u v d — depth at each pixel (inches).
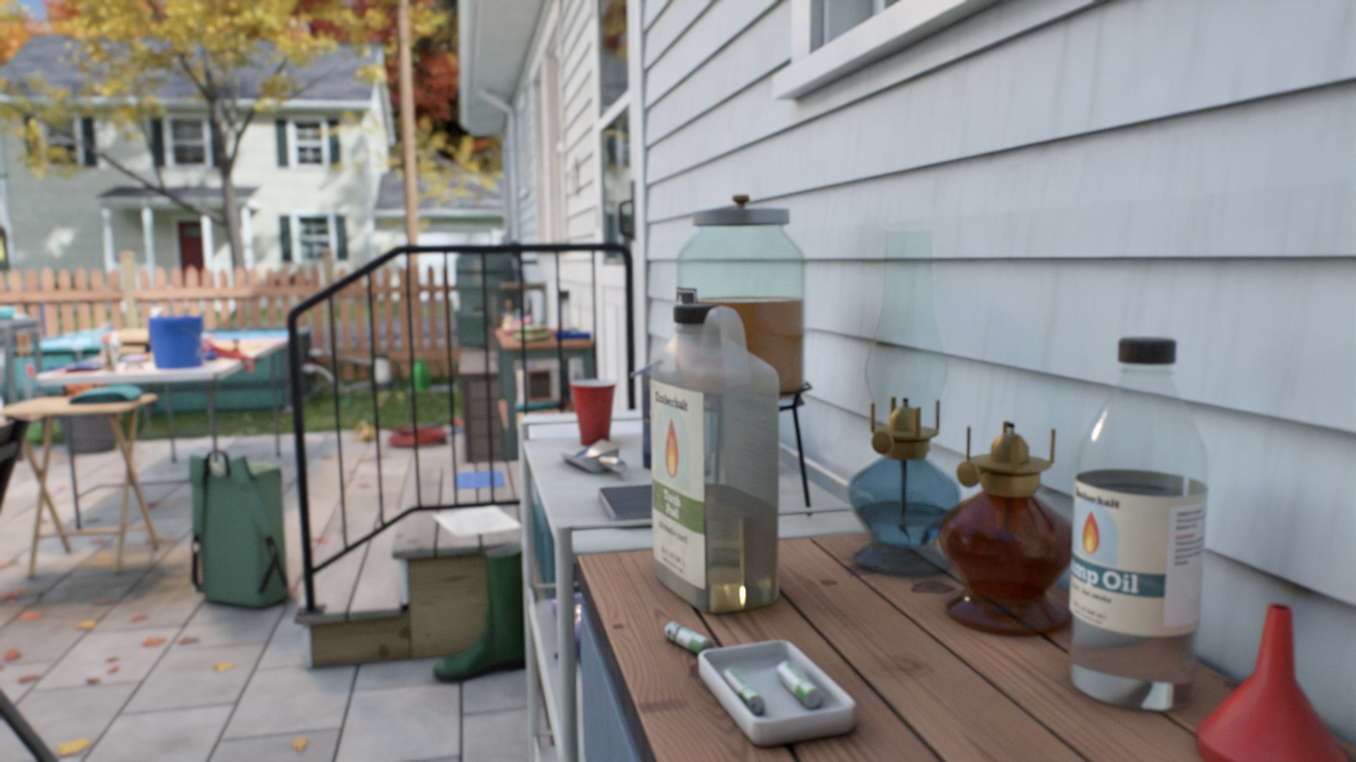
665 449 35.24
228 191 861.29
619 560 39.74
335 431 273.64
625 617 33.42
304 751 94.32
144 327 355.55
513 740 96.04
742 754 24.10
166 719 101.34
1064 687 27.55
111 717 101.91
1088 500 26.31
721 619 33.11
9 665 115.79
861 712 26.23
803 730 24.51
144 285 353.78
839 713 24.78
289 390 315.16
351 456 237.54
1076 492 27.03
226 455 130.66
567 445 72.55
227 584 134.07
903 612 33.75
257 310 363.30
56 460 237.35
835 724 24.78
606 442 65.63
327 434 268.28
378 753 93.84
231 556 133.19
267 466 134.21
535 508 92.56
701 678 28.49
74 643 122.13
